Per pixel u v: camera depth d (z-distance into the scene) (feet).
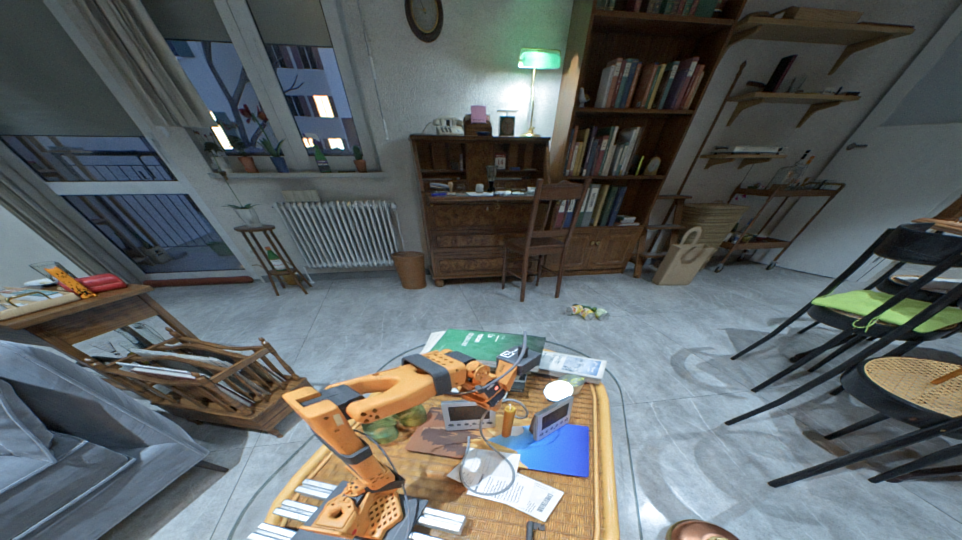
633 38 5.655
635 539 2.792
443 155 6.741
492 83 5.938
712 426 3.986
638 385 4.714
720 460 3.533
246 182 6.655
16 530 1.950
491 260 7.928
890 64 6.667
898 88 6.851
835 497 3.146
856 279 8.755
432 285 8.491
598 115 6.433
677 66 5.620
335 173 6.692
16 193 5.892
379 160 6.918
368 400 0.737
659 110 6.085
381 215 7.351
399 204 7.503
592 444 1.782
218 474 3.362
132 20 4.444
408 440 1.817
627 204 8.306
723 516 2.975
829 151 8.041
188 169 6.318
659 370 5.054
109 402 2.218
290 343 5.778
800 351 5.569
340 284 8.546
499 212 6.915
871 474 3.378
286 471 3.396
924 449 3.674
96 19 4.358
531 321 6.593
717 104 6.791
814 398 4.463
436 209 6.651
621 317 6.771
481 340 2.067
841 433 3.626
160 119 5.295
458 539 1.337
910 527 2.889
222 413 3.332
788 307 7.254
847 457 2.665
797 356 5.180
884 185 7.573
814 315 3.869
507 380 1.138
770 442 3.761
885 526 2.896
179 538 2.792
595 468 1.626
